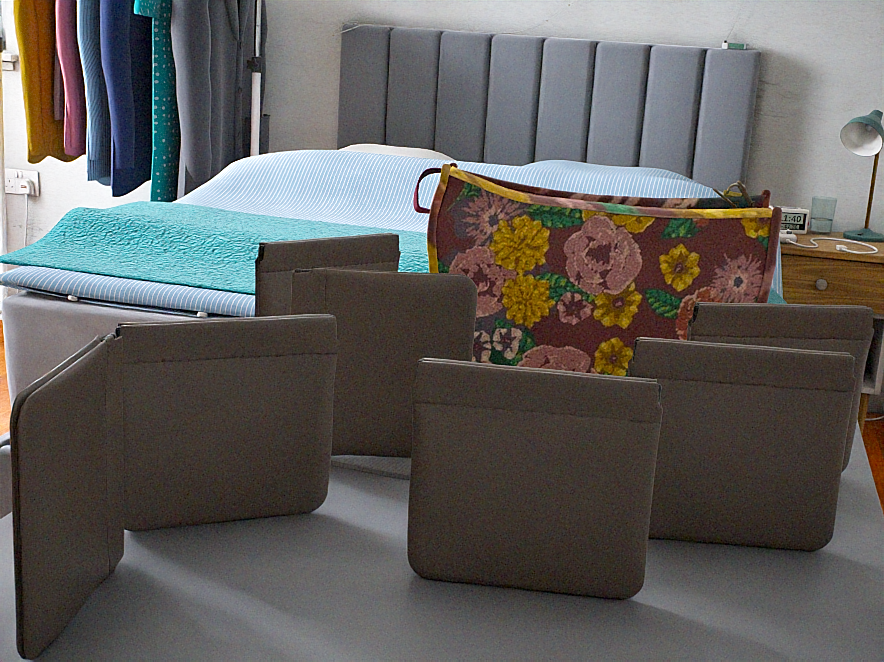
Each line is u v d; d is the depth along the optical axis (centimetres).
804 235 364.6
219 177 295.4
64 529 45.2
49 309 215.6
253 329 55.0
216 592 50.3
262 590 50.7
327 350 56.7
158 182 366.5
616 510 50.6
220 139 369.0
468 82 384.3
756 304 64.8
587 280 76.5
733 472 56.9
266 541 55.3
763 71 372.3
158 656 45.1
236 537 55.5
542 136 382.9
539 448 50.5
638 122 375.5
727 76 366.4
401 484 63.0
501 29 387.3
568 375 49.6
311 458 57.6
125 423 53.7
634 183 281.8
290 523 57.4
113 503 50.8
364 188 288.4
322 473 58.1
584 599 51.7
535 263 76.9
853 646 49.2
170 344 53.7
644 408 49.5
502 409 50.4
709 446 56.7
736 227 75.0
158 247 238.2
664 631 49.4
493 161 388.1
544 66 378.2
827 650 48.7
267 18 403.7
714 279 75.4
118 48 355.6
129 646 45.7
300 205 284.9
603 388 49.5
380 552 54.9
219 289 214.9
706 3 371.7
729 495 57.2
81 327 214.8
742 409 56.3
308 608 49.4
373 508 59.7
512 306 77.7
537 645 47.7
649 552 56.7
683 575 54.6
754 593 53.3
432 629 48.4
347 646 46.7
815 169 375.2
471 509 51.3
